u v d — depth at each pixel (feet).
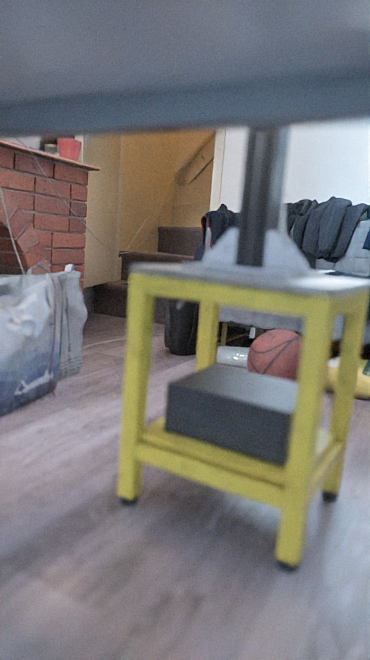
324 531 3.013
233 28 1.402
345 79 1.661
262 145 2.768
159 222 12.912
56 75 1.951
